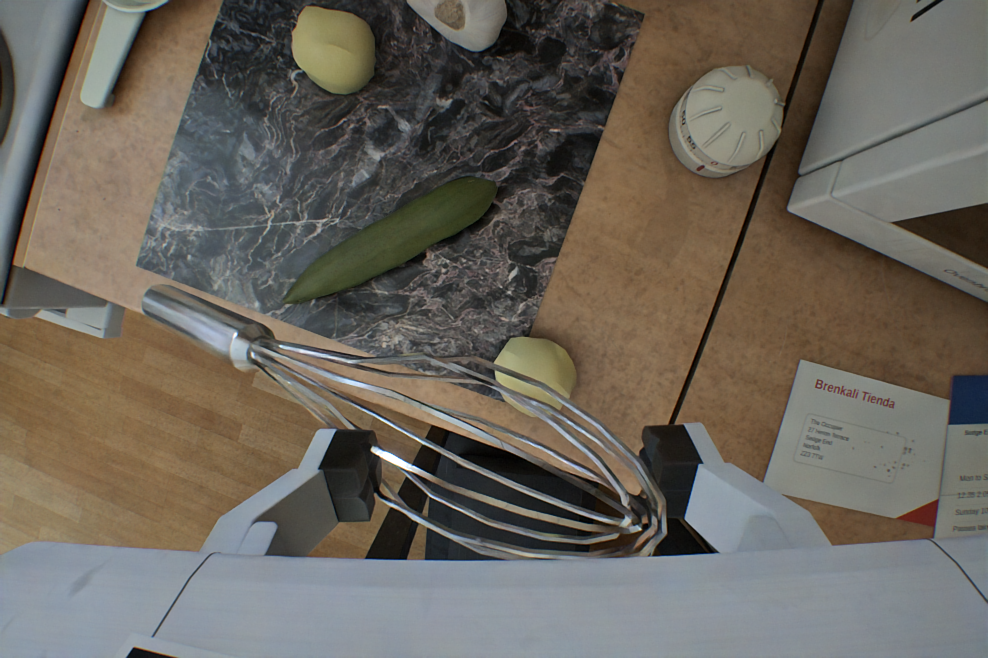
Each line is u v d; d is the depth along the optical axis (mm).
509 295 363
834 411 370
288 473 108
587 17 345
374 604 69
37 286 409
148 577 73
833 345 367
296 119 353
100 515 1322
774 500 94
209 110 352
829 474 375
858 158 272
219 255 362
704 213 359
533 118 352
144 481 1311
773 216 358
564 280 364
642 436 124
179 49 350
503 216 358
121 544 1329
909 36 255
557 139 353
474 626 66
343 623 67
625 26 345
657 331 367
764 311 365
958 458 372
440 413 112
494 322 365
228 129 353
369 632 66
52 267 365
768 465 375
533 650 63
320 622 67
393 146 354
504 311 364
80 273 365
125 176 358
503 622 67
